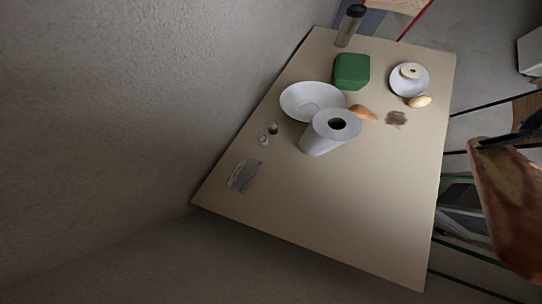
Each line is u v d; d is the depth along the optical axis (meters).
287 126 0.600
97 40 0.158
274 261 0.454
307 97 0.624
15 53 0.122
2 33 0.114
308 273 0.451
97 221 0.258
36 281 0.205
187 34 0.241
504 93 1.527
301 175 0.526
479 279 0.971
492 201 0.148
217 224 0.578
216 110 0.417
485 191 0.158
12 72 0.125
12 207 0.162
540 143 0.539
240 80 0.453
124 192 0.279
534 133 0.186
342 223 0.468
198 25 0.250
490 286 0.957
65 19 0.135
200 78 0.310
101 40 0.161
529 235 0.112
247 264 0.396
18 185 0.158
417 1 0.907
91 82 0.170
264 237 0.605
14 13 0.114
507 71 1.638
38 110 0.146
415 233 0.456
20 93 0.133
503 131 1.366
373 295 0.451
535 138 0.562
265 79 0.627
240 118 0.591
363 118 0.587
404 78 0.680
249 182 0.515
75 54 0.150
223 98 0.419
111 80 0.184
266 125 0.603
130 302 0.217
